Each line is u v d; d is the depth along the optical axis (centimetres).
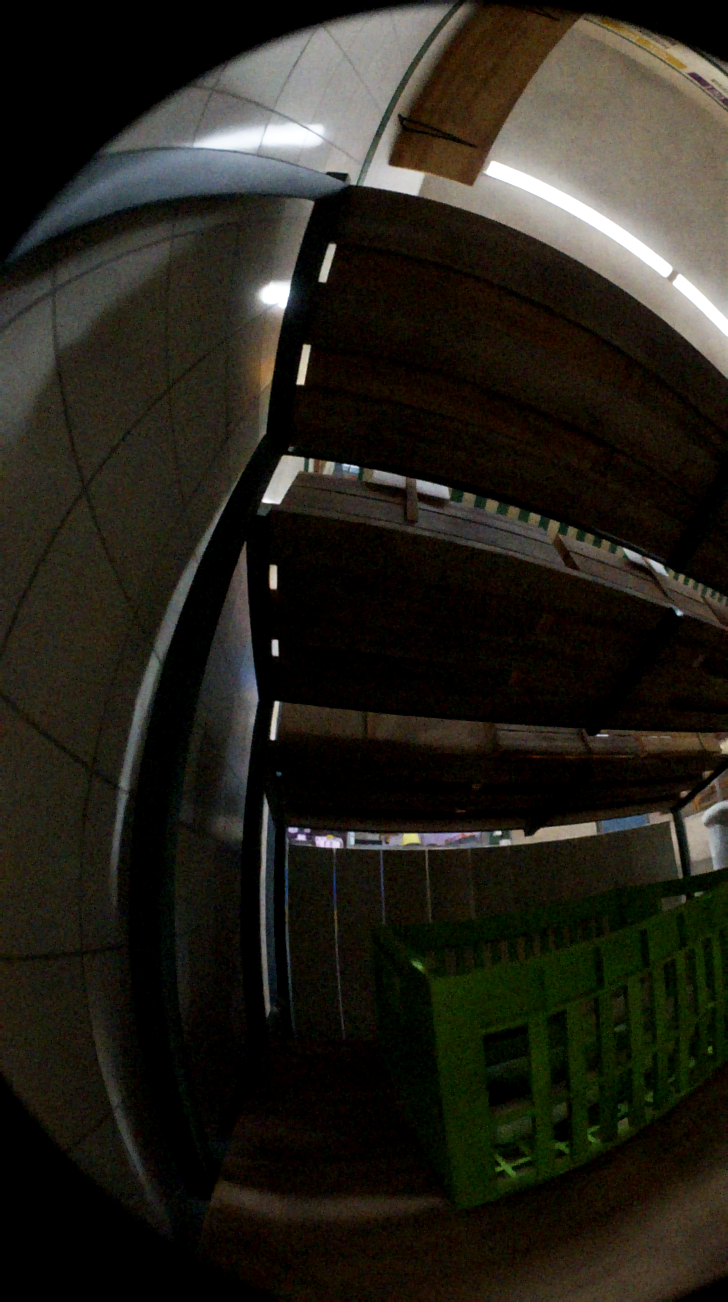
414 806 75.9
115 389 9.4
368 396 35.7
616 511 50.7
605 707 71.5
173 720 18.2
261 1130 12.4
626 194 87.3
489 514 54.6
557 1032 28.0
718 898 24.7
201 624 21.6
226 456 28.7
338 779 67.3
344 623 48.8
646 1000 32.5
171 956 13.1
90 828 12.1
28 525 6.3
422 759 64.5
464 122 25.5
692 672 72.5
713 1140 8.6
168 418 16.0
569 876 95.7
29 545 6.6
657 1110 13.7
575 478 46.4
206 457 24.2
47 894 6.9
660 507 52.9
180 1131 5.9
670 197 81.4
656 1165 8.7
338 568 42.9
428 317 29.9
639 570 64.8
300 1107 17.6
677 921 22.3
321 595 47.0
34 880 6.2
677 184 72.3
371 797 70.3
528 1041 15.2
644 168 69.7
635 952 20.2
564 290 28.9
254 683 58.1
